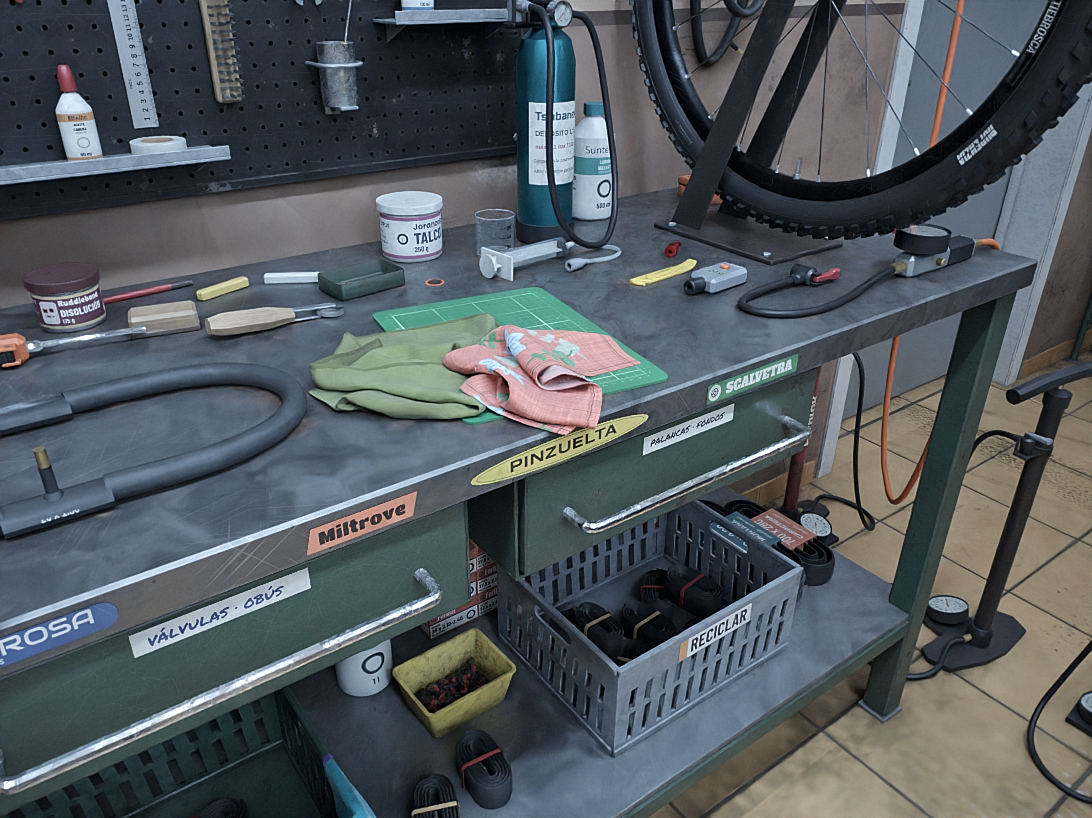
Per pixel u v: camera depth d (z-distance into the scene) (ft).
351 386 2.553
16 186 3.150
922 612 4.894
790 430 3.246
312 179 3.811
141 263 3.571
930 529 4.564
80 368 2.783
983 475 7.784
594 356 2.845
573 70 3.745
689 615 4.798
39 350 2.836
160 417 2.486
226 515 2.046
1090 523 7.118
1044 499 7.437
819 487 7.588
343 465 2.255
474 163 4.341
